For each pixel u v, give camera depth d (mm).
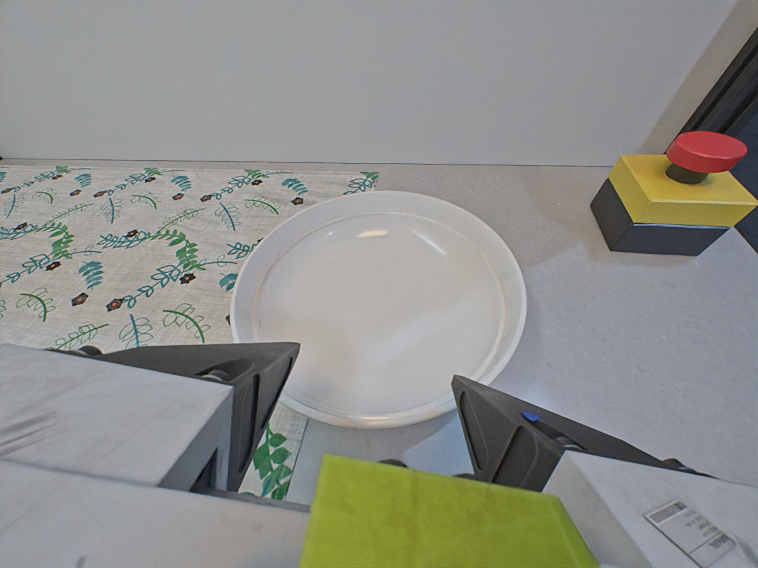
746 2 219
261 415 79
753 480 151
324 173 369
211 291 262
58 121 407
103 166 435
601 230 267
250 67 312
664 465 64
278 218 320
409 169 361
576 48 256
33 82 368
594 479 51
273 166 393
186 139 395
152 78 339
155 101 360
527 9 242
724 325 203
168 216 340
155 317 249
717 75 254
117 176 410
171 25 294
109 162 442
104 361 57
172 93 349
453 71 284
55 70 351
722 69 250
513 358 201
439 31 262
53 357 51
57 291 278
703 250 235
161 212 346
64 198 385
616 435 168
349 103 323
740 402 173
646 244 240
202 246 301
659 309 215
